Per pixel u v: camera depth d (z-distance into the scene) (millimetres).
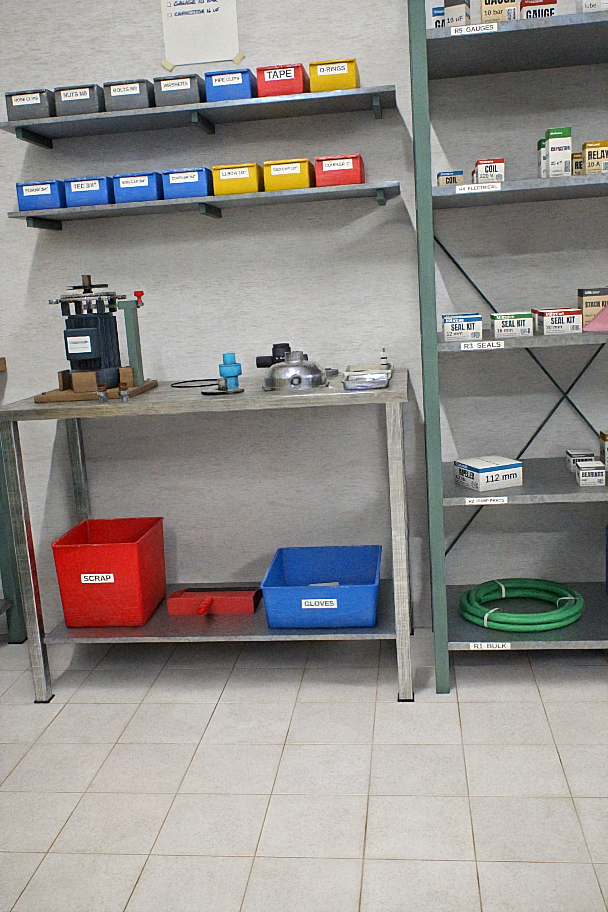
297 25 2410
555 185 2000
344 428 2614
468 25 1957
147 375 2655
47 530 2794
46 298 2646
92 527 2618
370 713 2196
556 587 2464
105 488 2743
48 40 2497
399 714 2181
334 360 2578
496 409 2549
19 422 2734
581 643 2204
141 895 1588
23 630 2810
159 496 2726
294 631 2292
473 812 1766
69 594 2394
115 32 2471
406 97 2412
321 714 2207
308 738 2095
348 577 2599
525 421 2546
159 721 2227
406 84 2406
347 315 2548
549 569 2623
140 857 1695
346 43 2403
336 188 2255
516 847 1650
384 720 2156
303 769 1963
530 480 2291
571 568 2614
